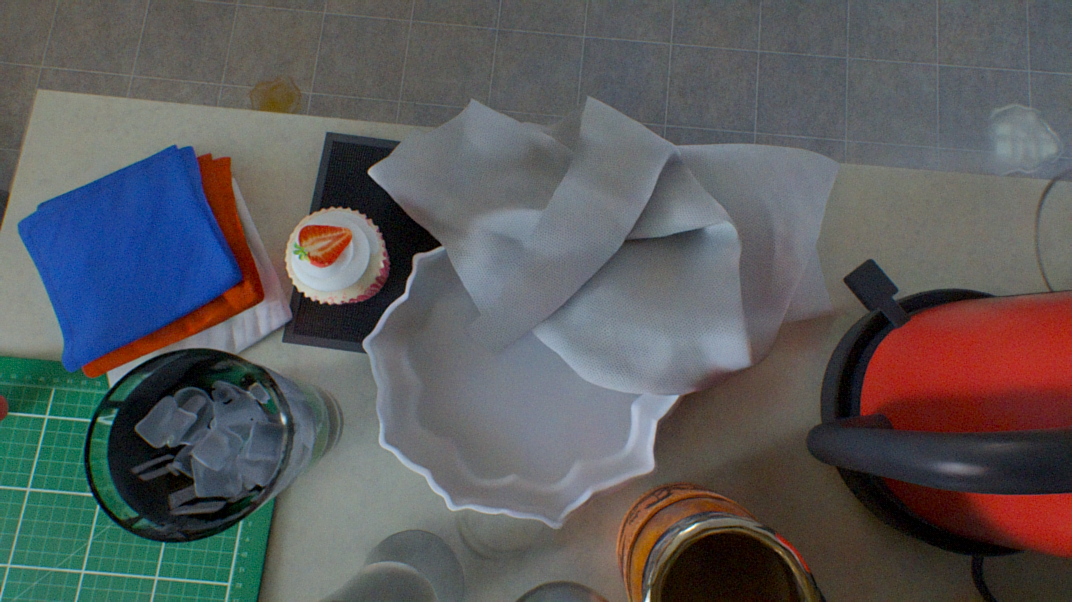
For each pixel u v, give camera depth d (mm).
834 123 1427
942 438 232
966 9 1479
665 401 398
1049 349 262
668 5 1481
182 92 1438
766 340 403
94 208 426
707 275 386
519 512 379
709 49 1461
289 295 424
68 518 395
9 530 394
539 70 1451
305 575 392
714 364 388
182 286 411
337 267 365
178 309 405
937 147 1417
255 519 395
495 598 389
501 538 396
